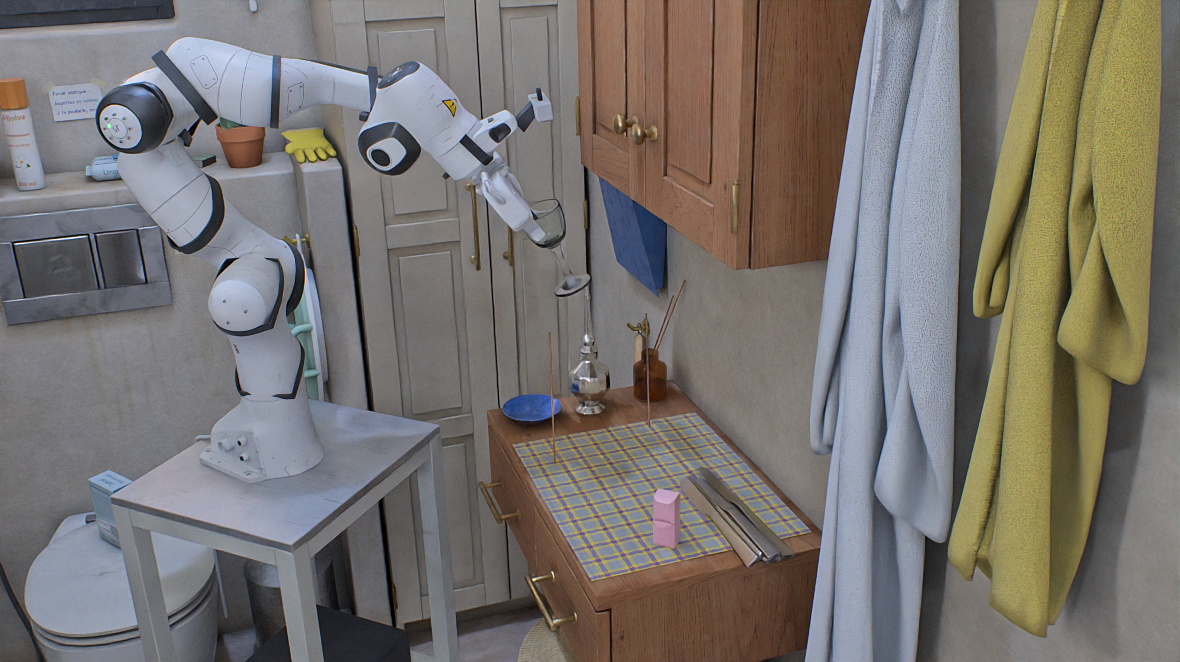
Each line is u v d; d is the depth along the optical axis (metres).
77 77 2.395
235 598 2.741
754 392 1.759
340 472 1.946
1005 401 1.032
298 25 2.501
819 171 1.351
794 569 1.570
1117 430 1.023
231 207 1.828
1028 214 0.957
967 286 1.204
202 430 2.560
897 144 1.168
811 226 1.375
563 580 1.632
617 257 2.223
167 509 1.845
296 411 1.926
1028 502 1.018
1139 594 1.026
